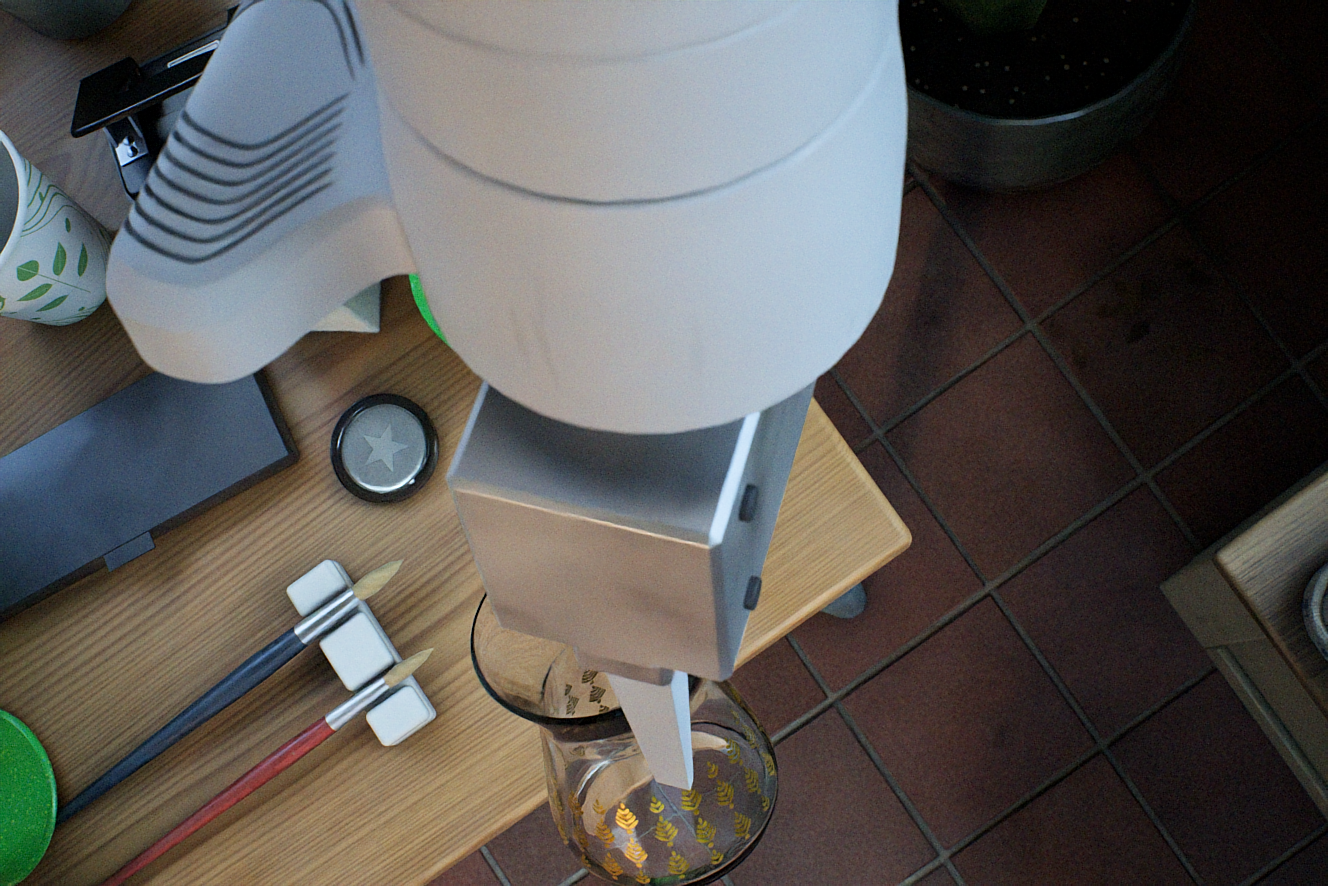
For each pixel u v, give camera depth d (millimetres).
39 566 760
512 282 234
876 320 1494
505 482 272
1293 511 977
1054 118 1220
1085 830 1410
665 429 259
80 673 770
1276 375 1438
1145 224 1471
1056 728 1425
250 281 254
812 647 1464
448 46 199
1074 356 1464
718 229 223
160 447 759
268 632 760
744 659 731
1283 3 1479
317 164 263
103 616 772
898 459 1478
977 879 1418
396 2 198
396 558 756
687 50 194
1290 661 968
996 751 1430
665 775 421
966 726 1436
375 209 258
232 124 265
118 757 762
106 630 771
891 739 1444
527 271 231
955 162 1328
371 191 258
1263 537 977
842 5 203
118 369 787
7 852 735
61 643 774
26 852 747
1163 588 1340
